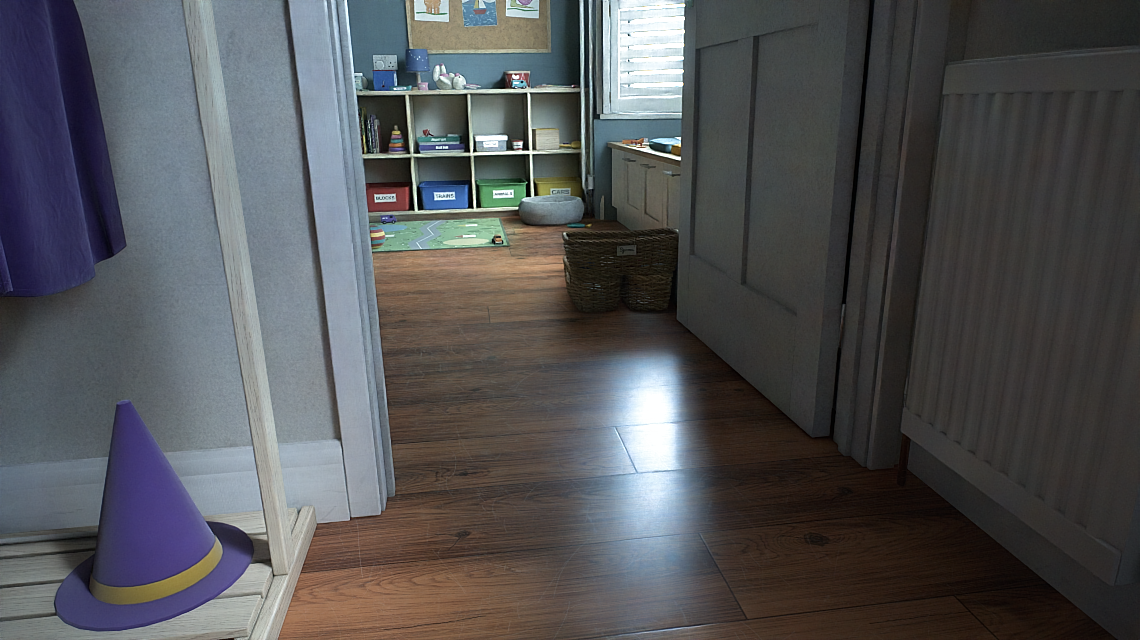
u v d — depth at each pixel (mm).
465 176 4839
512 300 2644
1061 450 906
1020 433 974
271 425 1002
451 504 1298
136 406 1165
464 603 1039
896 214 1252
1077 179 865
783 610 1013
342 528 1230
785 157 1568
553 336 2226
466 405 1725
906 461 1317
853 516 1237
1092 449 863
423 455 1482
